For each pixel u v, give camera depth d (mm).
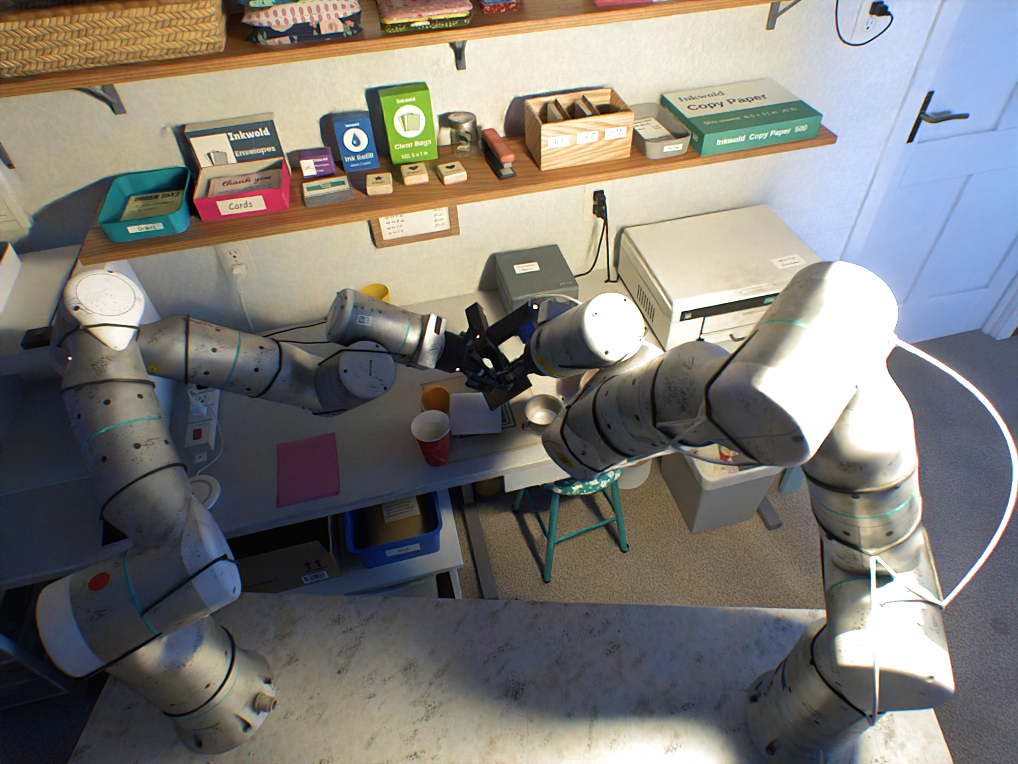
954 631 1776
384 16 1051
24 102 1186
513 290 1537
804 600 1852
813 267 583
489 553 1989
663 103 1477
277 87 1276
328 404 1131
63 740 1656
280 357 1074
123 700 1061
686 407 606
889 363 2507
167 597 763
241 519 1265
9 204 1286
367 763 984
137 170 1319
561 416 888
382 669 1082
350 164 1358
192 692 885
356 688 1062
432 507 1748
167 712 915
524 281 1561
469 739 1003
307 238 1521
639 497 2114
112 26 959
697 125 1359
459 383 1506
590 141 1324
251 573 1515
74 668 739
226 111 1284
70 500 1311
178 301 1551
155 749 1008
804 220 1881
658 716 1017
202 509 839
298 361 1102
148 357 980
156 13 960
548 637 1111
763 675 1046
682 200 1720
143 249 1193
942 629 707
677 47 1424
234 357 1034
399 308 1140
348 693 1057
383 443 1388
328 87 1300
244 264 1520
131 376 865
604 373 916
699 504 1872
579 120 1286
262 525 1261
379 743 1003
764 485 1873
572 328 897
